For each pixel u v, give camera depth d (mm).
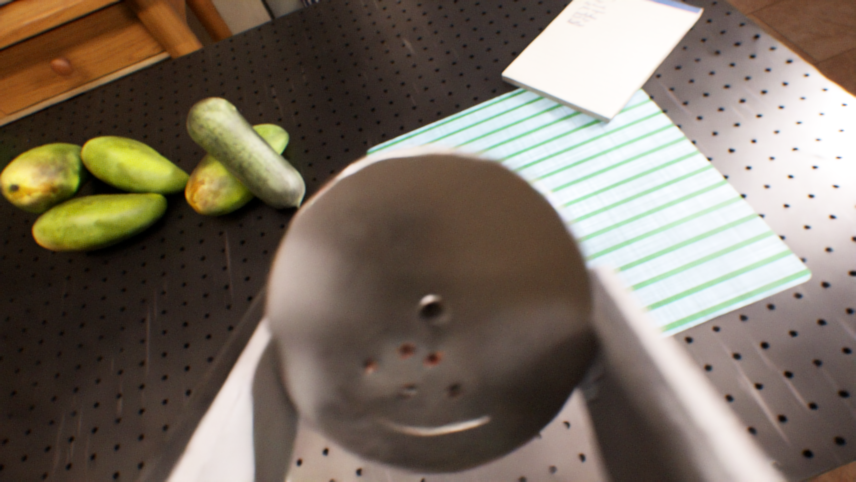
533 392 79
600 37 526
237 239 497
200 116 427
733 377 338
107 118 657
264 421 73
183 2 939
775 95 453
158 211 519
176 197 549
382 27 636
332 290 77
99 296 496
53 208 497
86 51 799
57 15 715
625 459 67
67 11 715
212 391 66
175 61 696
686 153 439
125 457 400
